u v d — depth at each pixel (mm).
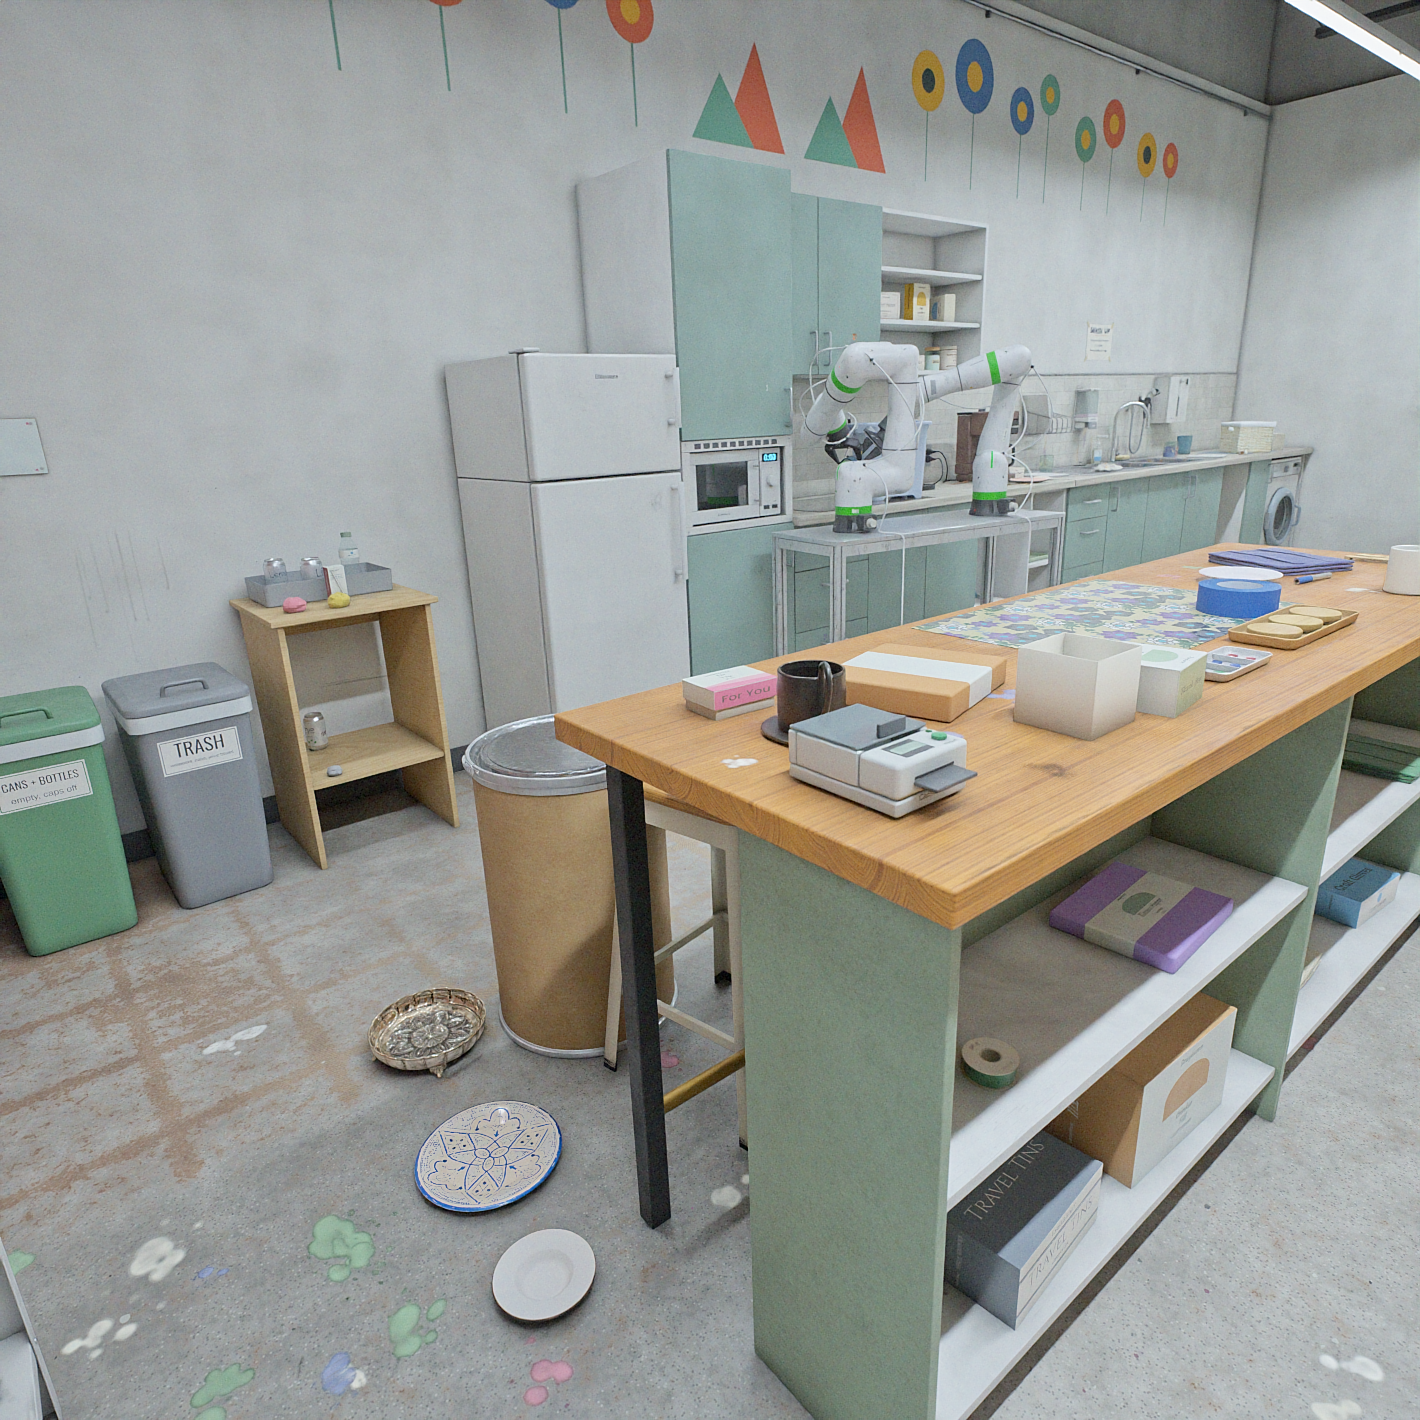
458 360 3293
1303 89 6496
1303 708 1261
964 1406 1155
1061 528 3752
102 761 2436
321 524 3120
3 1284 1231
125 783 2916
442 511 3376
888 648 1441
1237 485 6400
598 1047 1991
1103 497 5164
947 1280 1318
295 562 3093
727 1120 1799
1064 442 5830
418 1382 1329
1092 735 1134
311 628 3117
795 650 3868
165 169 2642
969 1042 1204
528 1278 1475
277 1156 1751
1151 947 1387
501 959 2009
